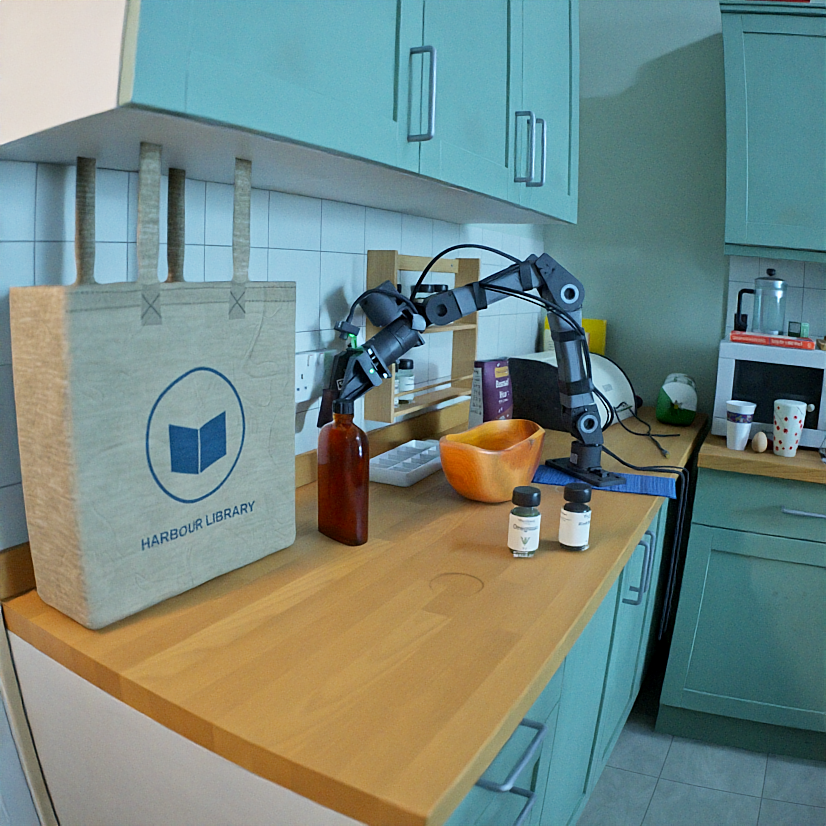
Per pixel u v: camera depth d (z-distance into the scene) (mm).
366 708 619
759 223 1748
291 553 985
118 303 697
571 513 996
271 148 753
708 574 1721
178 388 777
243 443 894
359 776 521
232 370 862
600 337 2294
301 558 969
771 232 1736
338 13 749
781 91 1650
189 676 652
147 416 751
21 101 598
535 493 971
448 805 509
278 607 817
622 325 2302
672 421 1965
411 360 1545
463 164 1063
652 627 1884
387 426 1571
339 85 773
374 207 1423
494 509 1206
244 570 918
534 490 983
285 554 980
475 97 1093
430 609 828
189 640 723
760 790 1578
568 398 1374
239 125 635
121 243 891
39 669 737
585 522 999
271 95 665
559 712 974
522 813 753
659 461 1556
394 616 807
